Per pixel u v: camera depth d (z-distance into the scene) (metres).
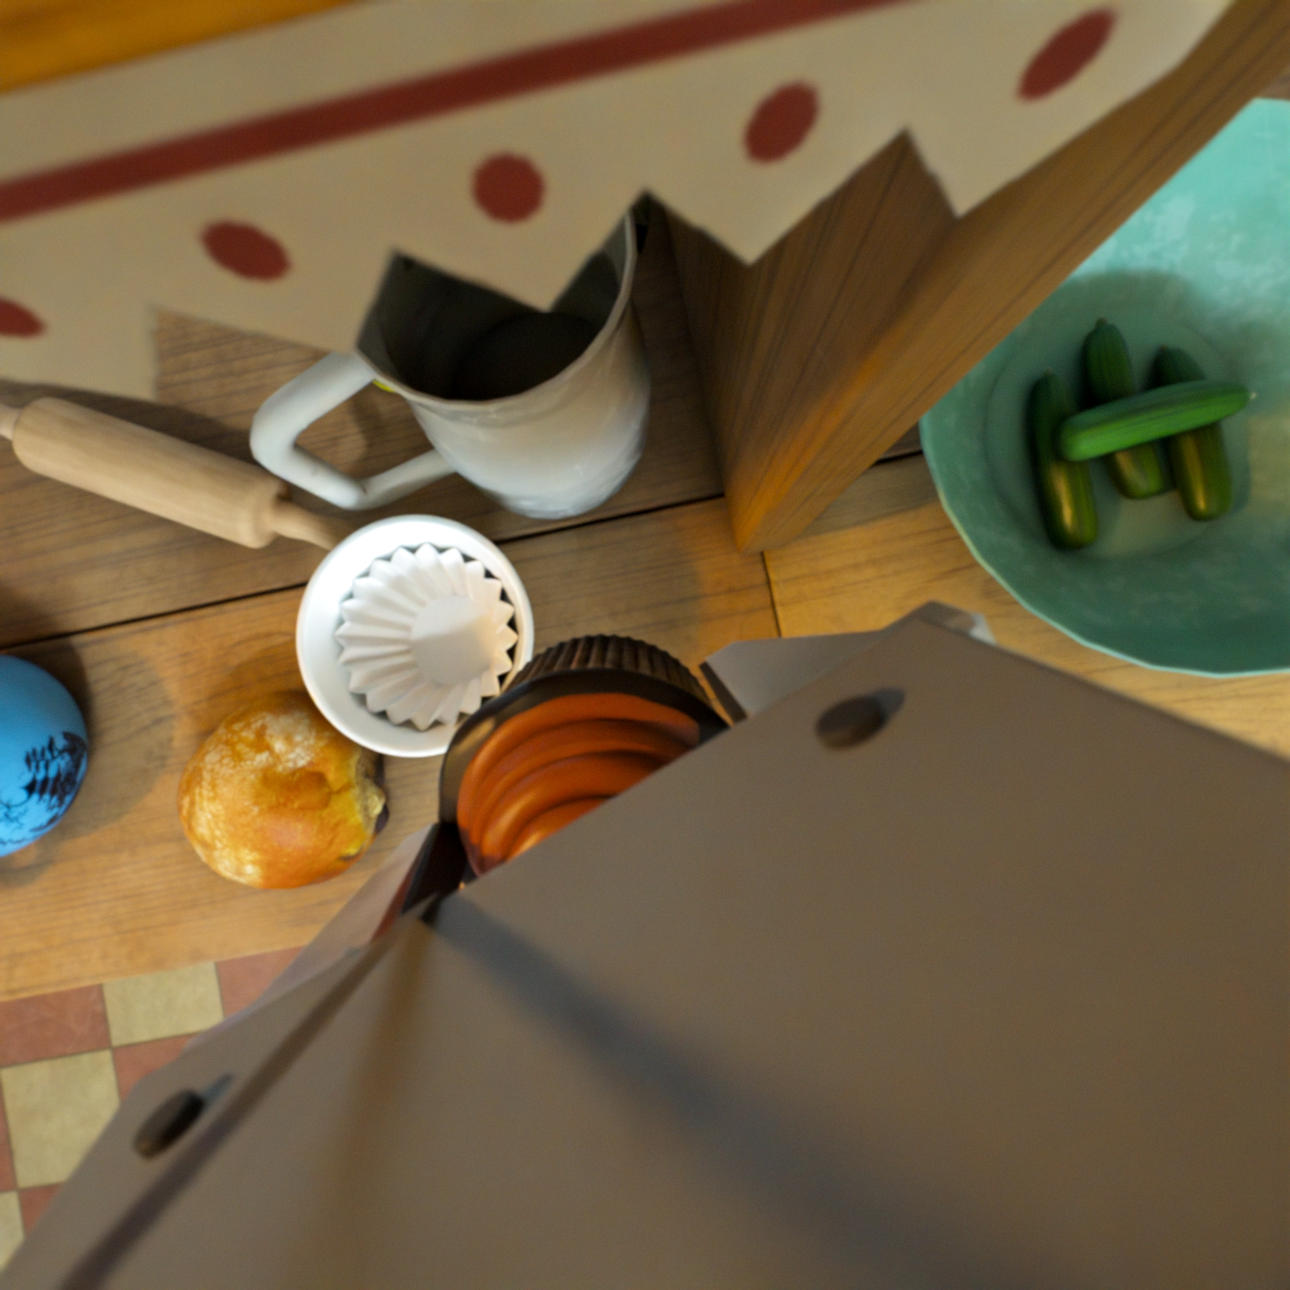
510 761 0.134
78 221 0.055
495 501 0.393
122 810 0.414
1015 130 0.067
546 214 0.065
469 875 0.152
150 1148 0.067
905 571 0.392
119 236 0.057
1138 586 0.368
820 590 0.395
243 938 0.407
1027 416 0.386
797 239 0.178
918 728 0.061
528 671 0.161
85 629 0.424
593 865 0.071
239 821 0.344
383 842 0.404
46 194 0.052
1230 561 0.365
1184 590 0.363
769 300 0.217
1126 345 0.367
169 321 0.424
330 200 0.058
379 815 0.389
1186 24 0.058
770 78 0.055
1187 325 0.382
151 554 0.419
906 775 0.056
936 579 0.391
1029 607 0.314
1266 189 0.343
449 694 0.383
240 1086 0.071
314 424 0.416
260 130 0.050
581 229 0.068
